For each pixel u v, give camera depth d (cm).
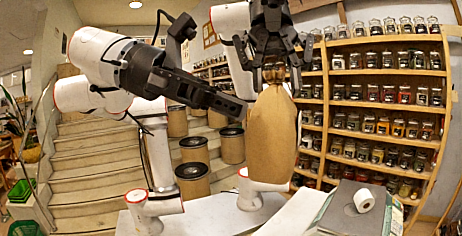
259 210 74.9
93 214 113.9
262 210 74.6
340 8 119.6
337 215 38.7
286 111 17.4
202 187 147.1
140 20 409.0
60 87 23.2
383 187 42.0
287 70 165.3
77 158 148.2
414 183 71.6
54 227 68.1
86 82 25.5
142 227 55.0
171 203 59.4
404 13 71.8
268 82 21.3
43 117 126.9
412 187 70.9
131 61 18.2
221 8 38.6
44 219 63.1
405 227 55.8
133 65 18.2
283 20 24.2
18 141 183.8
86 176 133.5
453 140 40.1
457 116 37.3
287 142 17.1
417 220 57.1
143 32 453.1
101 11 288.4
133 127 219.2
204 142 181.6
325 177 140.3
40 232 44.8
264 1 20.2
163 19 438.2
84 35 18.6
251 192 74.7
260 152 18.4
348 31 109.0
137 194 59.6
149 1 315.1
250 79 61.0
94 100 26.7
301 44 24.2
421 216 54.4
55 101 22.8
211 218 71.4
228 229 63.3
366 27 102.4
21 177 71.0
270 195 86.6
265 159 18.2
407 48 78.4
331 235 33.3
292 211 61.2
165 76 15.1
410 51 75.7
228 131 225.6
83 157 153.5
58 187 109.3
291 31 24.1
